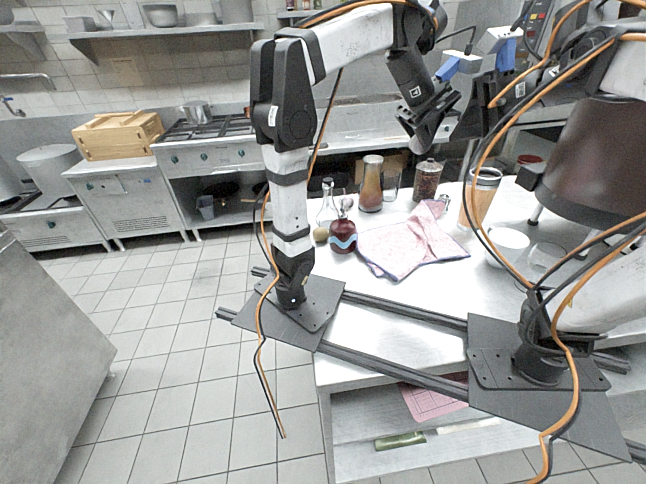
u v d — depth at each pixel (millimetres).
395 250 764
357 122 2100
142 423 1304
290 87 352
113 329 1734
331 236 770
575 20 380
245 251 2281
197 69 2275
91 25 1942
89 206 2083
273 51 378
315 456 1167
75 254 2369
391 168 2646
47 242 2210
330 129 2103
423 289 671
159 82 2293
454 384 474
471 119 513
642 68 284
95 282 2081
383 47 434
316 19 379
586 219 657
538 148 3677
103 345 1367
